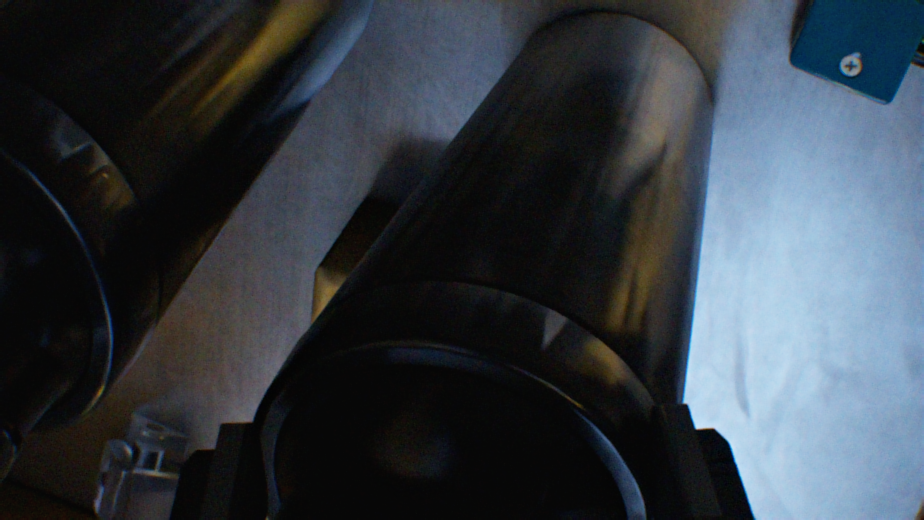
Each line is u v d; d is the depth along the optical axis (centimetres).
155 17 29.6
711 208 42.2
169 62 28.9
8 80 25.1
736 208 42.0
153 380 54.6
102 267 24.8
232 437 23.4
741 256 42.9
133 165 26.3
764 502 48.5
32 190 24.1
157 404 55.3
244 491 22.3
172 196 27.5
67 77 26.2
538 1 40.0
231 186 30.8
